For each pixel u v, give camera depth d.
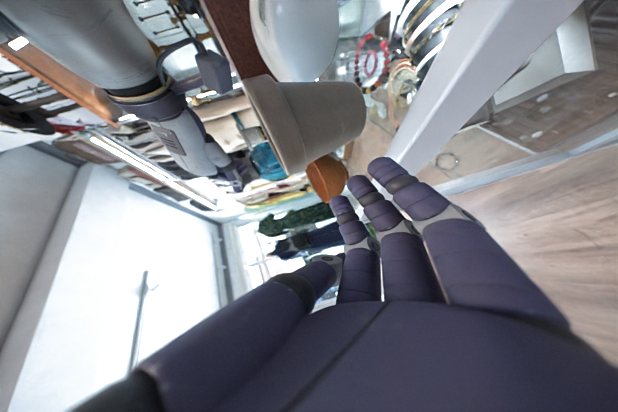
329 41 0.142
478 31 0.067
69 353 0.910
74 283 1.060
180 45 0.110
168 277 1.859
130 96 0.144
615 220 0.554
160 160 1.321
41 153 1.368
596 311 0.710
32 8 0.084
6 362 0.793
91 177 1.481
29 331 0.853
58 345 0.891
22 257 1.024
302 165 0.163
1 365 0.789
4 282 0.926
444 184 0.370
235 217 3.480
